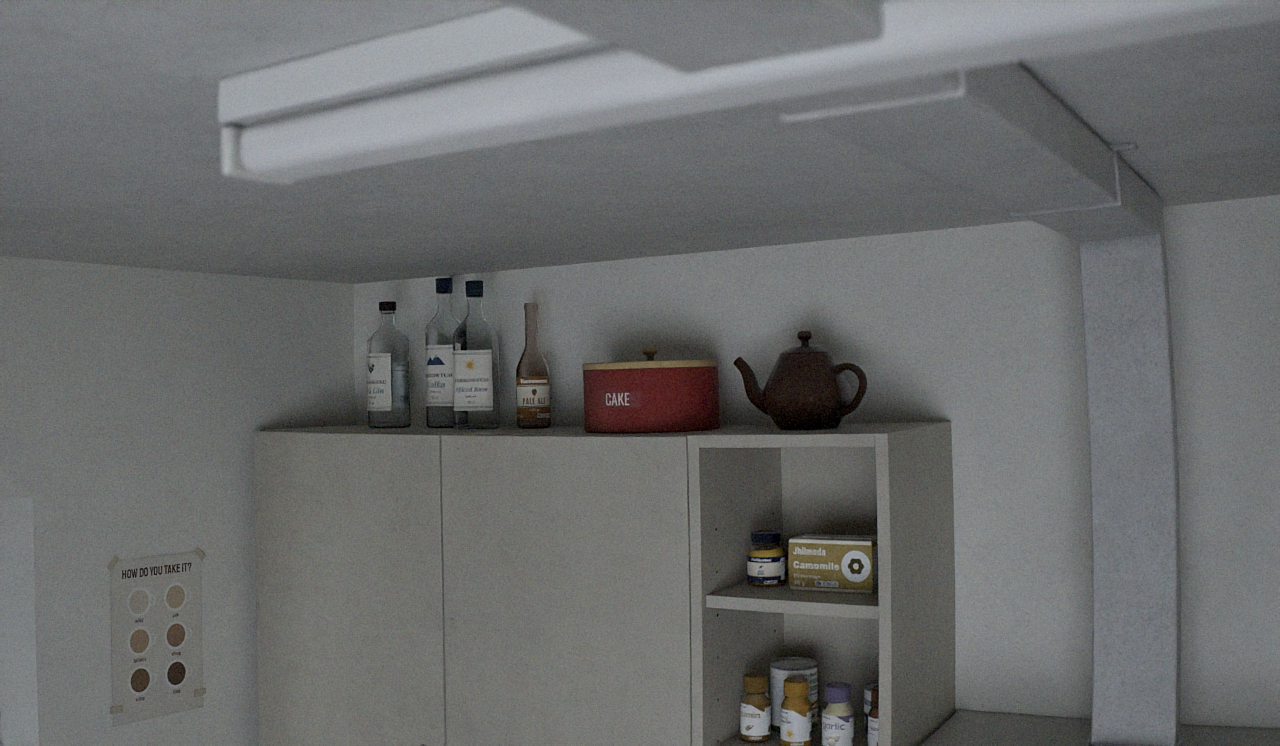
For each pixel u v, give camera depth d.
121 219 1.568
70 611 2.003
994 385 1.762
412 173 1.263
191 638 2.194
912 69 0.578
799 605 1.622
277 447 2.288
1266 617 1.467
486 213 1.572
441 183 1.330
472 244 1.921
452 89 0.724
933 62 0.564
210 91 0.895
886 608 1.530
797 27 0.538
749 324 2.040
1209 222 1.577
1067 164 0.918
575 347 2.261
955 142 0.813
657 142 1.117
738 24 0.534
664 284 2.153
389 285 2.569
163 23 0.723
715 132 1.074
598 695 1.797
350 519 2.154
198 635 2.207
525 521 1.916
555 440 1.894
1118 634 1.410
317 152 0.796
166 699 2.132
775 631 1.895
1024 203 1.125
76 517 2.037
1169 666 1.363
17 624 1.982
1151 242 1.437
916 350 1.848
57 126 1.001
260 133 0.828
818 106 0.700
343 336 2.595
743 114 1.000
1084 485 1.658
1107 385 1.457
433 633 2.011
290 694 2.211
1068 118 0.941
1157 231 1.410
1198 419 1.562
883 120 0.740
